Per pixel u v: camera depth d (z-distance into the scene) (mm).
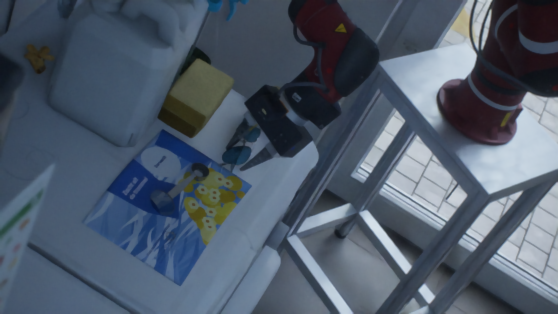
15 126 1853
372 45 1865
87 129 1913
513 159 2444
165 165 1922
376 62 1877
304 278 3037
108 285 1705
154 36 1786
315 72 1880
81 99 1867
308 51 2801
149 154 1924
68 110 1895
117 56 1778
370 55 1858
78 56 1810
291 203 2082
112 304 1683
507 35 2176
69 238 1736
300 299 2979
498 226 2699
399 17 2876
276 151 1938
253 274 2013
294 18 1900
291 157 1958
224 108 2089
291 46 2814
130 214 1816
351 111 2604
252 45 2864
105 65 1799
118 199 1826
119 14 1785
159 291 1734
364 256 3186
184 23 1874
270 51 2851
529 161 2462
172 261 1780
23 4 2264
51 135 1870
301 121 1918
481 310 3221
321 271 2885
